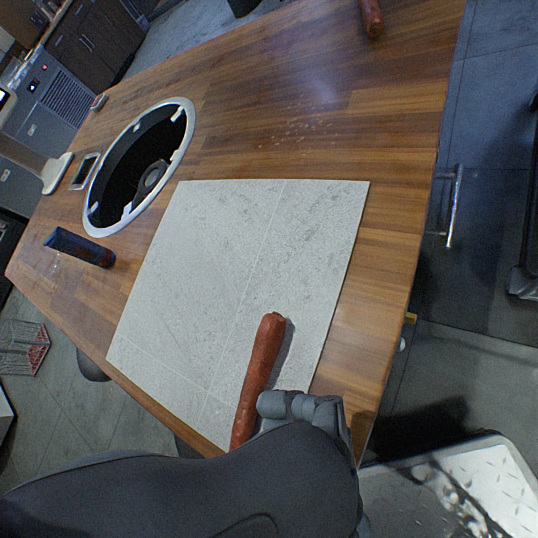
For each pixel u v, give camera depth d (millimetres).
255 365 246
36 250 731
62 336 1892
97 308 456
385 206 262
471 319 754
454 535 500
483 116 917
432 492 539
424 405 745
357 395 221
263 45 484
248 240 330
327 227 283
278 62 438
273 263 302
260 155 375
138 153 728
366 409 214
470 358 724
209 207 385
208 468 58
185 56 661
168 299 366
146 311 381
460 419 689
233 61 518
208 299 331
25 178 2668
